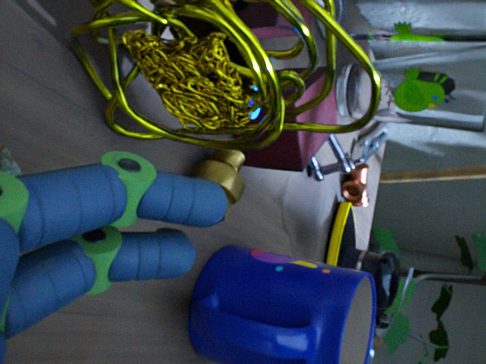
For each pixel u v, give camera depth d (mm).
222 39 149
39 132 172
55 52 175
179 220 115
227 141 198
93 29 150
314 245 463
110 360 217
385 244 1042
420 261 2220
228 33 144
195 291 272
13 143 163
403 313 2178
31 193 84
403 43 596
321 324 228
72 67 183
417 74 425
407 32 375
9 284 73
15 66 161
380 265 475
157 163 234
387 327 510
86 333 202
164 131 194
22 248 85
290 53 175
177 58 154
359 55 143
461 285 2053
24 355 175
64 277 98
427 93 419
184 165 255
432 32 364
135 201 107
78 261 102
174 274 119
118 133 208
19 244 79
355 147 550
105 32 196
